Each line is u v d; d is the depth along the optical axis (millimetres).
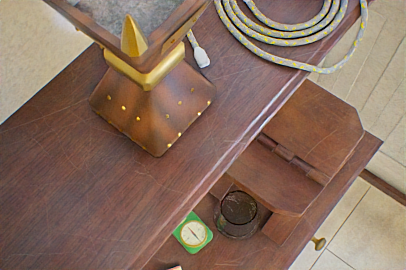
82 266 451
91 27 337
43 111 518
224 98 523
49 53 507
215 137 504
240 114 514
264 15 568
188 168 489
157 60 399
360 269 1652
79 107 520
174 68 453
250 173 939
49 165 492
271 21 556
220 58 544
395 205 1743
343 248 1681
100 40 340
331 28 552
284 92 529
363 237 1696
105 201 476
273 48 549
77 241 460
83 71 539
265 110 519
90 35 374
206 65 536
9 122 513
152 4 385
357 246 1684
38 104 522
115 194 479
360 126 970
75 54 542
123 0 387
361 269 1652
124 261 452
